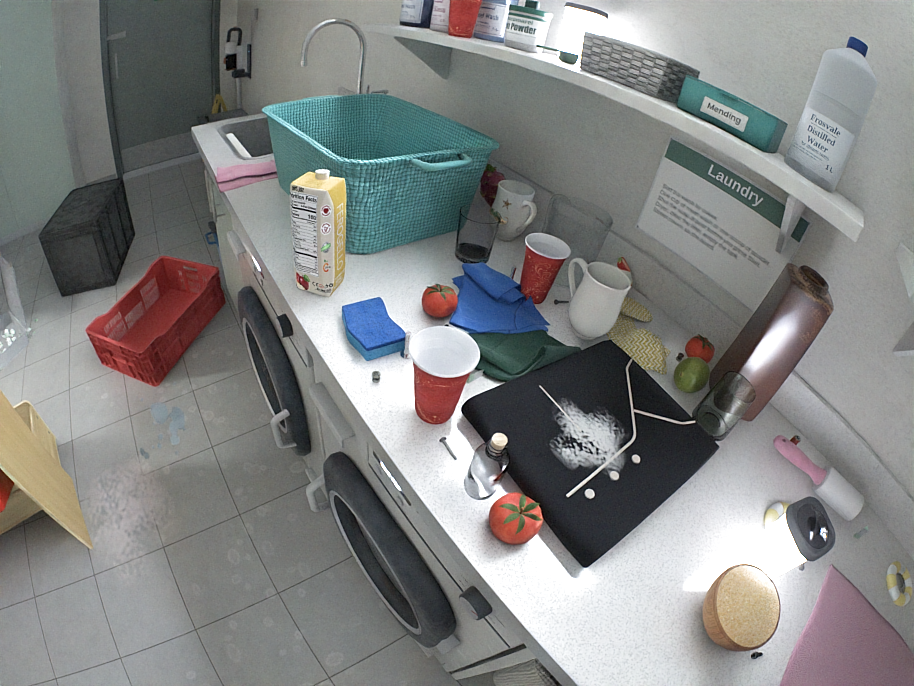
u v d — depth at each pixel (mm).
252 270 1041
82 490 1117
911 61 261
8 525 851
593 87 537
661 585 413
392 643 1041
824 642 331
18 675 548
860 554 435
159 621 908
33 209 2061
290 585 1112
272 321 1007
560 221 961
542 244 740
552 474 473
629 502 456
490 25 755
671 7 553
